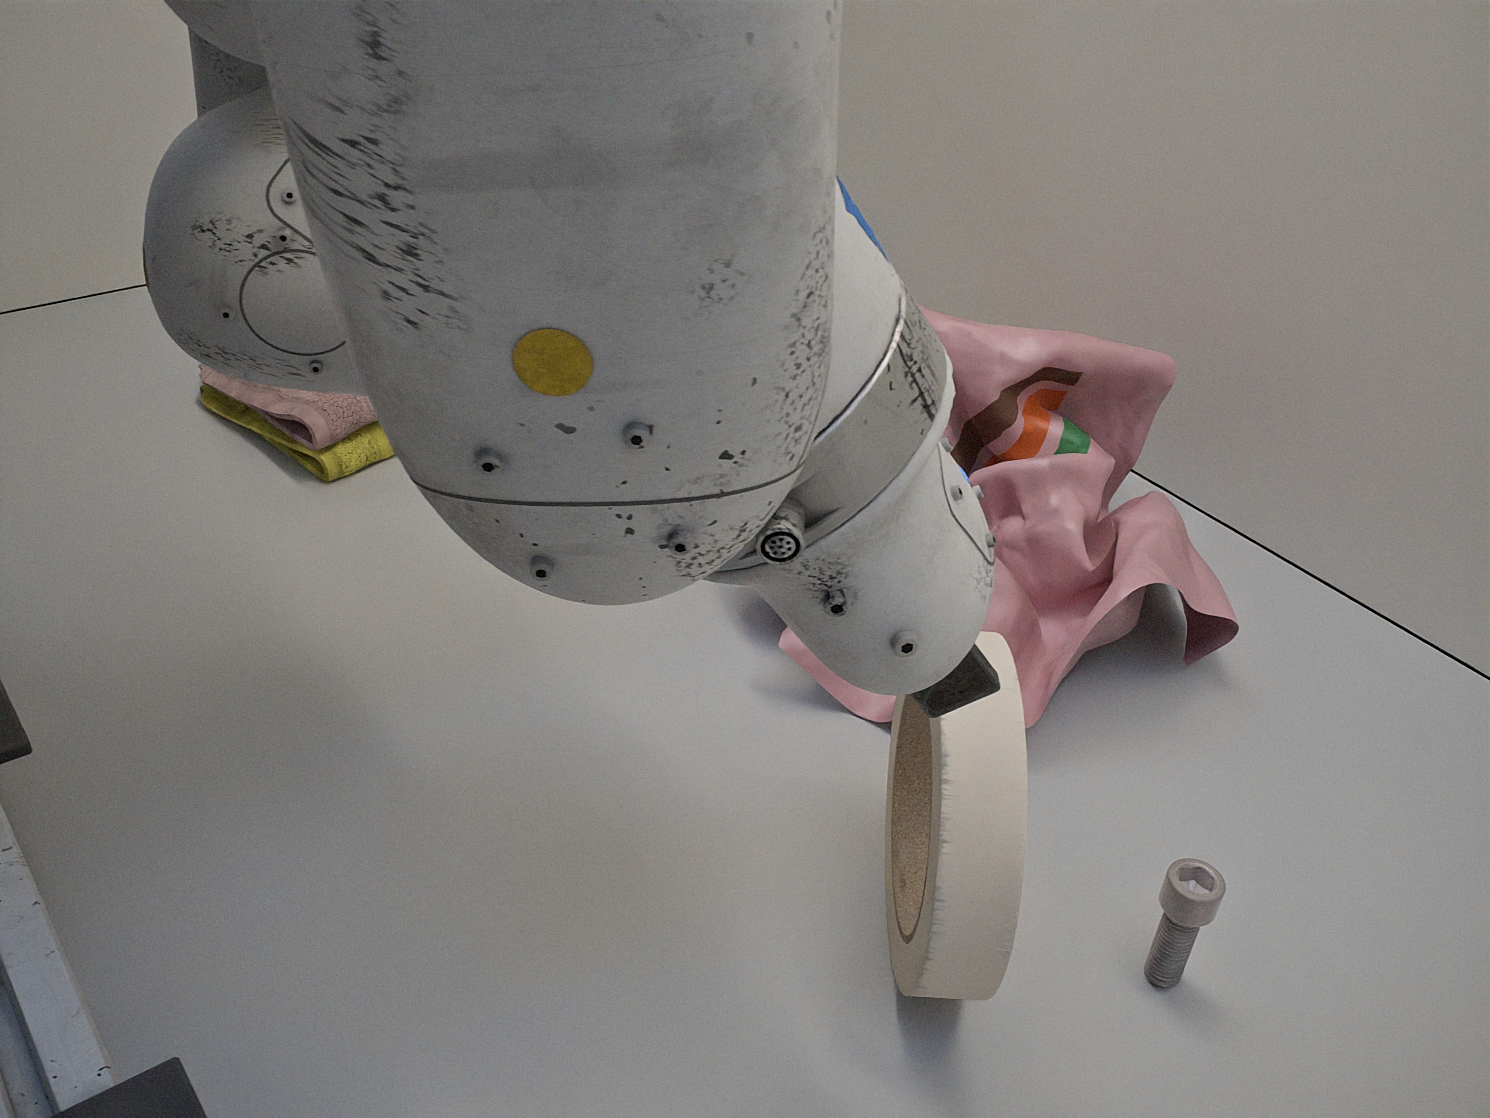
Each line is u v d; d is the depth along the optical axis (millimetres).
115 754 505
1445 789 534
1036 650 570
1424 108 541
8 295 780
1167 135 639
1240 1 590
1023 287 740
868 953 453
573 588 227
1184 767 535
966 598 306
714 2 162
